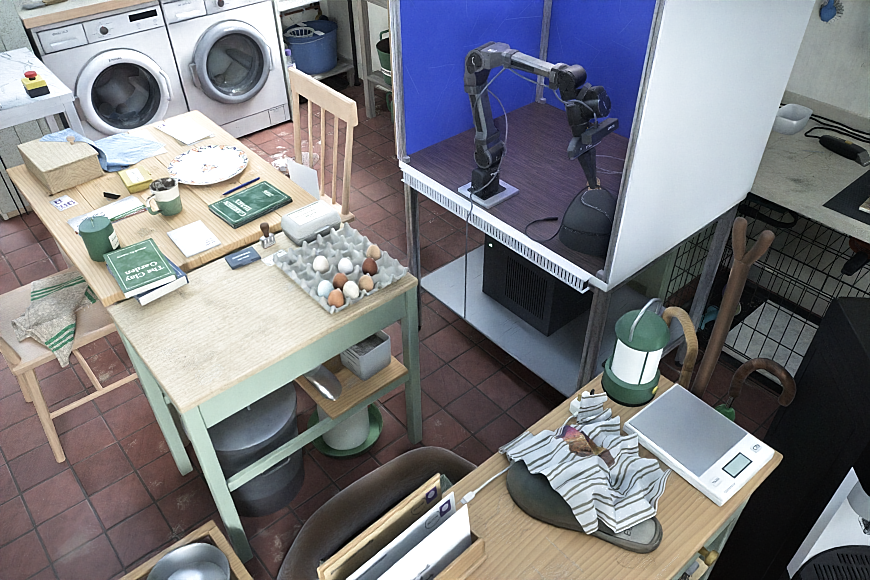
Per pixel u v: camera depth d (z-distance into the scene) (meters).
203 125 2.550
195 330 1.723
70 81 3.266
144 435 2.368
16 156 3.267
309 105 2.554
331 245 1.945
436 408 2.444
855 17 2.247
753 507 1.563
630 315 1.249
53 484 2.222
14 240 3.268
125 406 2.469
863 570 1.341
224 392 1.615
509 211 2.015
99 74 3.306
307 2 4.023
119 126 3.493
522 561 1.075
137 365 1.896
